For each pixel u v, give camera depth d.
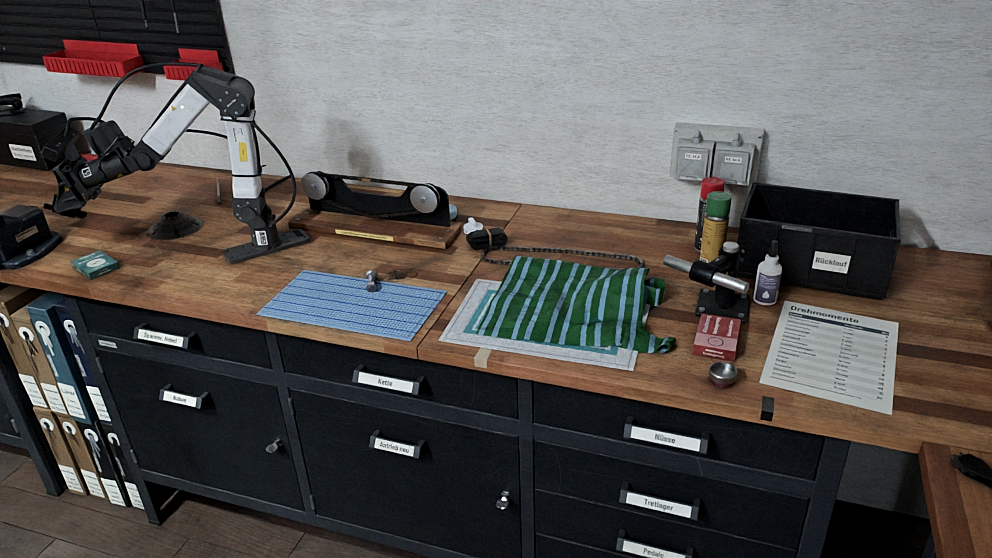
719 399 1.312
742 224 1.594
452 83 1.957
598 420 1.459
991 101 1.572
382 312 1.588
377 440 1.658
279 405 1.761
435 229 1.878
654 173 1.892
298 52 2.065
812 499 1.378
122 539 2.174
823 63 1.642
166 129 1.676
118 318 1.799
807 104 1.694
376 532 1.878
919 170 1.683
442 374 1.537
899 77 1.606
